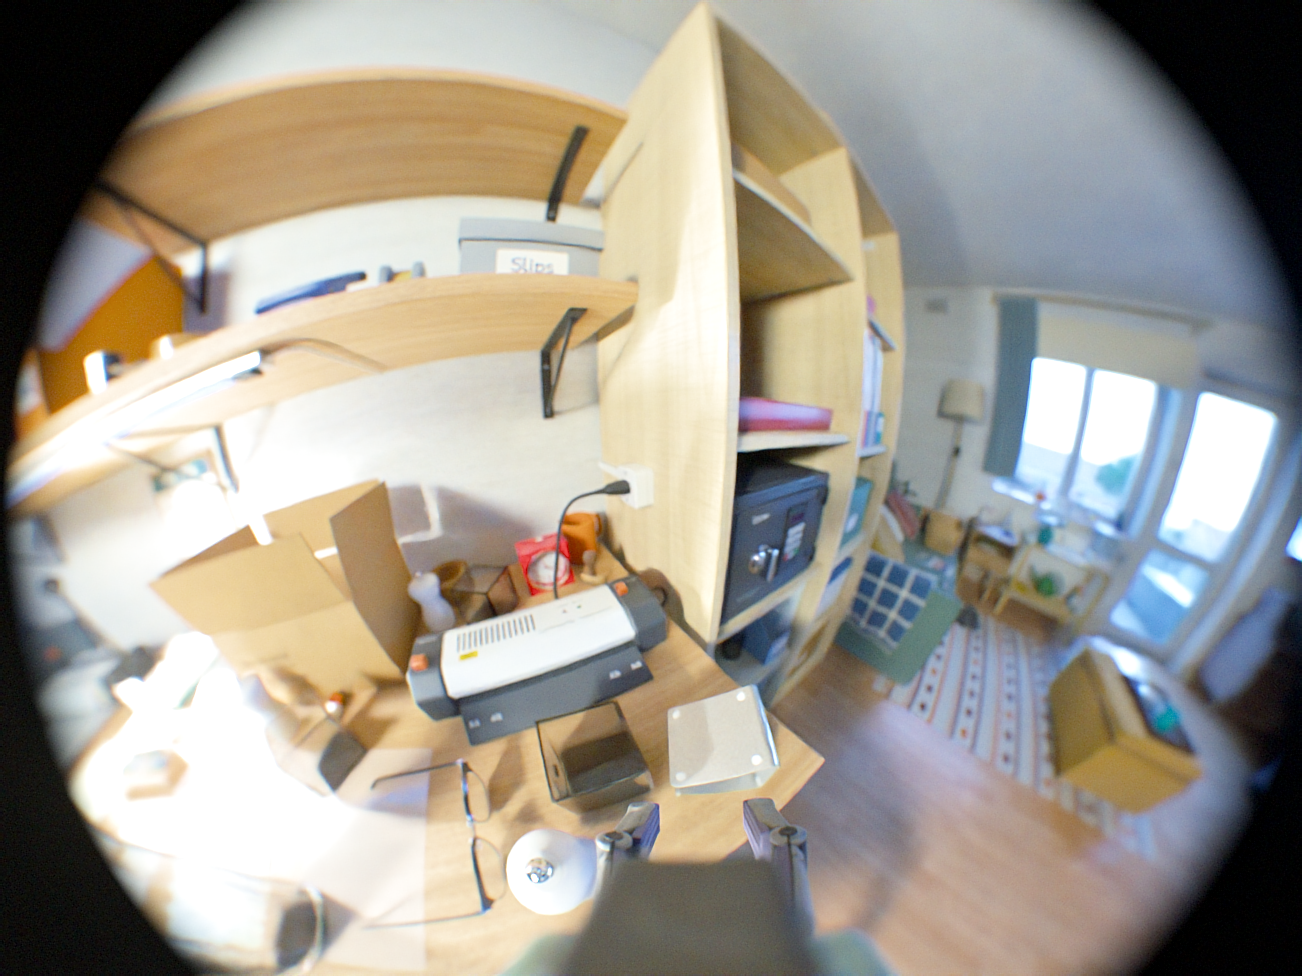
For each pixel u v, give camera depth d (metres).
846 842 0.369
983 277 0.765
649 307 0.325
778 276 0.448
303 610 0.131
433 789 0.126
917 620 0.783
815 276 0.411
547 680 0.267
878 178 0.499
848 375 0.480
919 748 0.580
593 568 0.483
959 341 1.226
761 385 0.691
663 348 0.323
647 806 0.072
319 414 0.233
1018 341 0.765
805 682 1.050
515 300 0.207
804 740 0.780
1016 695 0.533
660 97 0.136
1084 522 0.592
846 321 0.437
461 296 0.164
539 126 0.136
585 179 0.275
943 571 1.034
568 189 0.294
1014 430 0.992
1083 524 0.611
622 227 0.325
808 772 0.175
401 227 0.194
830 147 0.227
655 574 0.489
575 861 0.072
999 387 0.987
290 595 0.117
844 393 0.502
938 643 0.699
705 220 0.197
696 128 0.138
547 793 0.160
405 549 0.408
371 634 0.196
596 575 0.492
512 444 0.492
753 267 0.425
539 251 0.207
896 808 0.409
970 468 1.446
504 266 0.195
